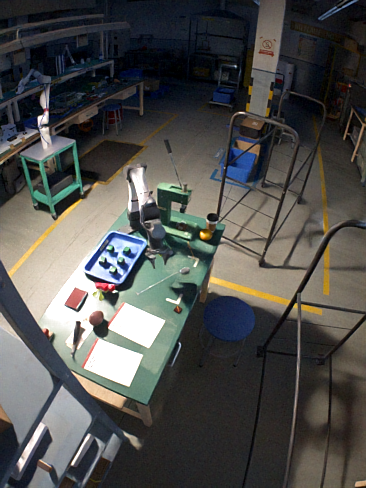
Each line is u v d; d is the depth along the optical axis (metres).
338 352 1.896
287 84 6.463
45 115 2.272
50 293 2.188
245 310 1.642
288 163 3.943
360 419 1.478
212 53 7.099
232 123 1.863
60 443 0.723
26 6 3.161
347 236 2.866
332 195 3.435
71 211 2.928
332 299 2.261
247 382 1.760
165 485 1.244
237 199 3.197
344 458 1.283
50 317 1.203
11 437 0.429
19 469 0.599
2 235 2.628
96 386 1.509
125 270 1.424
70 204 3.013
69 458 0.689
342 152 4.550
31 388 0.522
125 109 5.250
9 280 0.347
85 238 2.653
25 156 2.404
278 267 2.506
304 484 1.195
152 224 1.192
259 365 1.850
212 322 1.580
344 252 2.683
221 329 1.550
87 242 2.617
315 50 5.934
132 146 4.015
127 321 1.222
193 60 7.485
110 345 1.134
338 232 2.904
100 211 2.942
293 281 2.396
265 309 2.188
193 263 1.481
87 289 1.330
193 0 6.074
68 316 1.217
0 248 2.499
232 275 2.423
